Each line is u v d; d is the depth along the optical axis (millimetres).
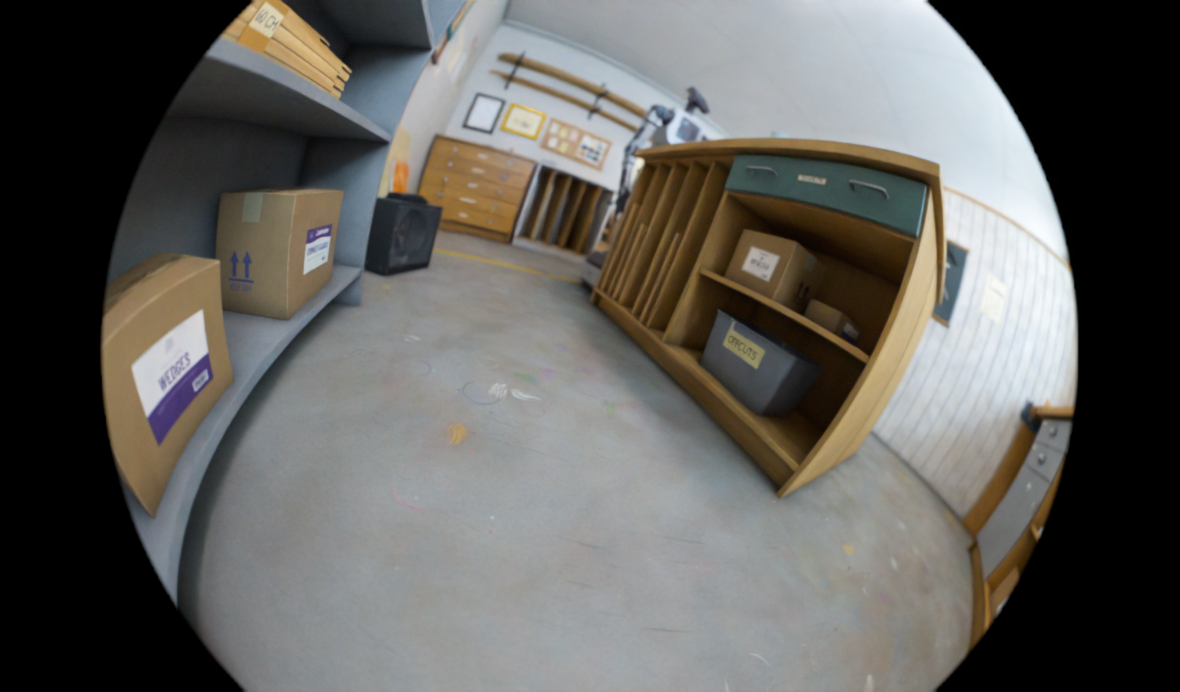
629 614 281
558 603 275
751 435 754
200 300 113
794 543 454
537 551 338
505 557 313
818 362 915
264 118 176
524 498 414
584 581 315
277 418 301
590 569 335
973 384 781
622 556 368
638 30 1771
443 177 2217
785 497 602
